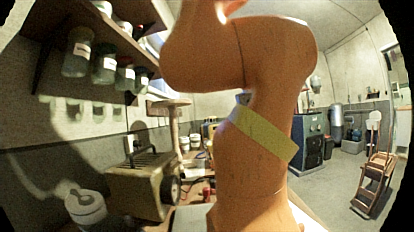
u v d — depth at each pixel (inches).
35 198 3.73
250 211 4.99
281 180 5.18
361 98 52.93
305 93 100.54
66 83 10.48
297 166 71.46
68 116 10.90
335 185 39.02
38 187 4.73
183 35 5.75
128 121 24.15
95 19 7.26
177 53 6.26
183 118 71.99
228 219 5.39
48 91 7.87
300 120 69.05
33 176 4.57
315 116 64.42
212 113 112.25
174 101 23.40
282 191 5.25
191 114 98.79
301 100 101.29
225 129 6.11
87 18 6.66
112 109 19.68
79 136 12.39
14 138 3.11
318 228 4.58
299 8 48.03
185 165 26.60
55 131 8.79
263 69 5.20
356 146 52.23
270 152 5.00
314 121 64.53
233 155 5.57
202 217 10.53
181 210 11.91
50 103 8.24
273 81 4.88
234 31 5.23
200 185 18.95
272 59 4.87
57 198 6.68
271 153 5.00
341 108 76.93
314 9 42.85
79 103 12.78
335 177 45.35
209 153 26.14
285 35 4.46
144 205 10.16
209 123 45.13
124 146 21.89
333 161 63.90
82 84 13.22
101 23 8.11
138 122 27.88
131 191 10.31
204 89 7.40
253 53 5.20
